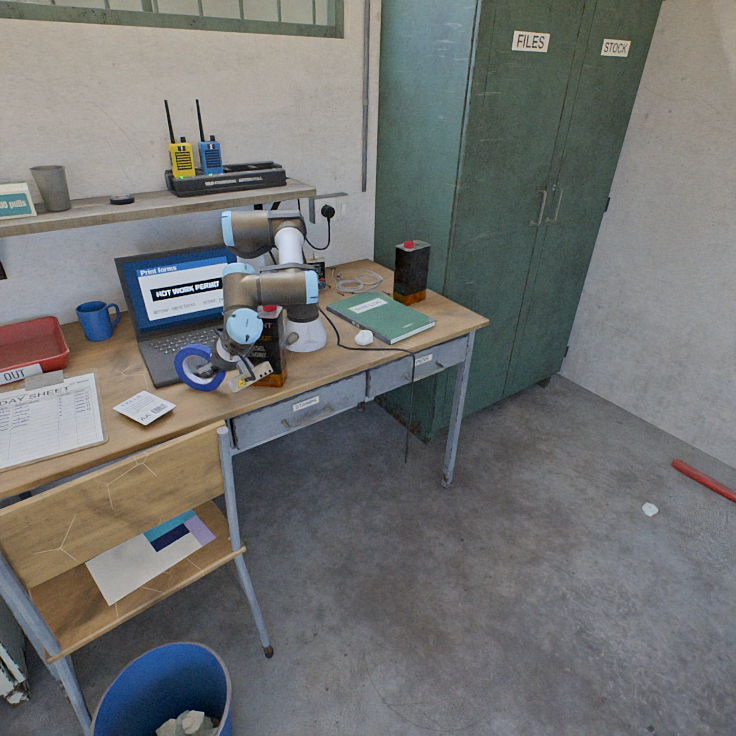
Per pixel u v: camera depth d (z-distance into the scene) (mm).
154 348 1294
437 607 1501
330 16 1554
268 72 1467
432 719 1243
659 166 1966
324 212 1721
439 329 1471
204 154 1385
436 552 1672
